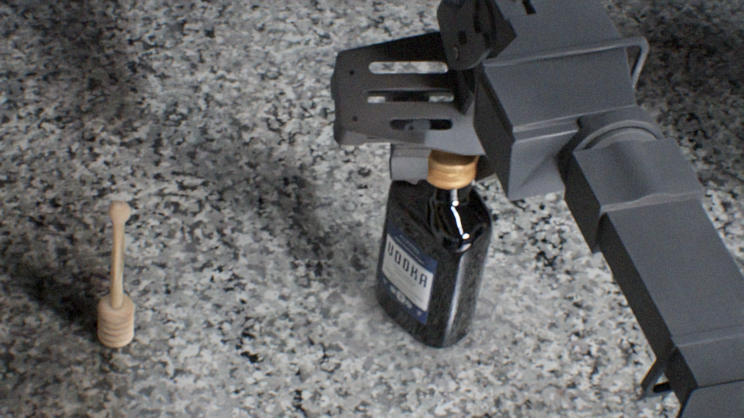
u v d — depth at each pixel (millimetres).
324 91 1315
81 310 1174
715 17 1403
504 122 840
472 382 1168
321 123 1295
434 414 1150
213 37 1338
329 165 1271
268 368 1160
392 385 1161
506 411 1157
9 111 1274
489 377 1172
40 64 1305
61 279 1188
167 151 1265
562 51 862
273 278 1205
